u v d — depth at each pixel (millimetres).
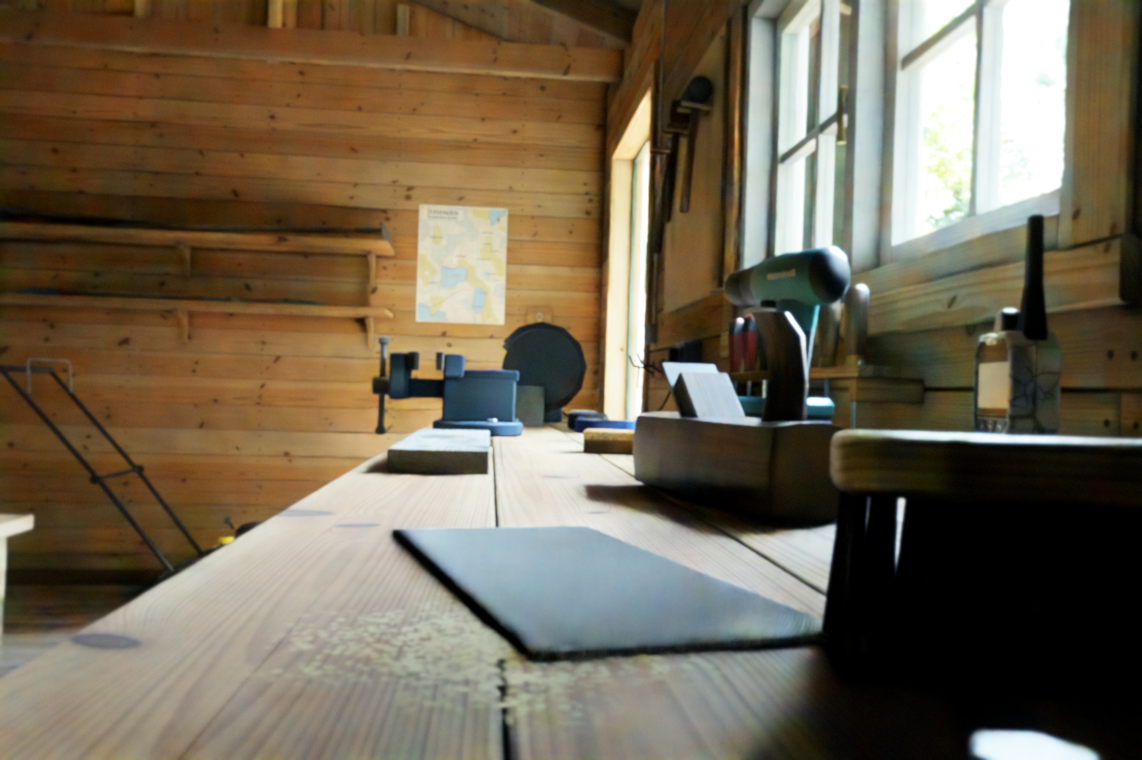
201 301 4172
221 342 4498
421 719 223
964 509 265
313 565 407
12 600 4093
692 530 545
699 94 2282
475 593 345
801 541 517
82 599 4137
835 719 232
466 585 359
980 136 1171
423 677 255
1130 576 276
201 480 4484
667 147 2747
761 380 1596
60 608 3972
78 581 4421
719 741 215
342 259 4551
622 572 400
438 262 4588
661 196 2755
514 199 4624
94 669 255
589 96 4661
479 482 784
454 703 235
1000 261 1005
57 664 259
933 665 260
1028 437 282
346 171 4557
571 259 4645
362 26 4654
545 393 2194
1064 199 897
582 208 4652
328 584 369
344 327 4549
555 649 275
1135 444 258
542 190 4636
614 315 4256
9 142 4429
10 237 4392
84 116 4459
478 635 299
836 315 1323
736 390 1909
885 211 1429
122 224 4279
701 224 2388
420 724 220
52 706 226
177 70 4496
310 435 4530
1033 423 585
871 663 264
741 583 396
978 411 642
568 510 618
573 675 261
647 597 352
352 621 313
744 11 2069
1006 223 1093
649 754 206
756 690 253
